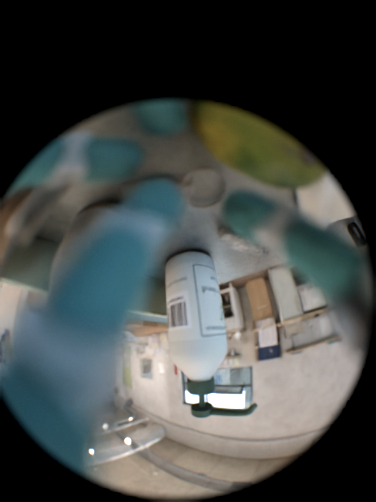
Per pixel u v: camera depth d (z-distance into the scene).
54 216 0.079
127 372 4.197
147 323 0.752
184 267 0.159
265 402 1.516
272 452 0.800
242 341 2.151
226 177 0.073
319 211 0.058
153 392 3.241
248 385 1.893
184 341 0.136
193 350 0.129
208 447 1.684
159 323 0.825
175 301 0.155
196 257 0.163
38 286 0.090
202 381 0.137
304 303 1.224
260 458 0.863
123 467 1.009
